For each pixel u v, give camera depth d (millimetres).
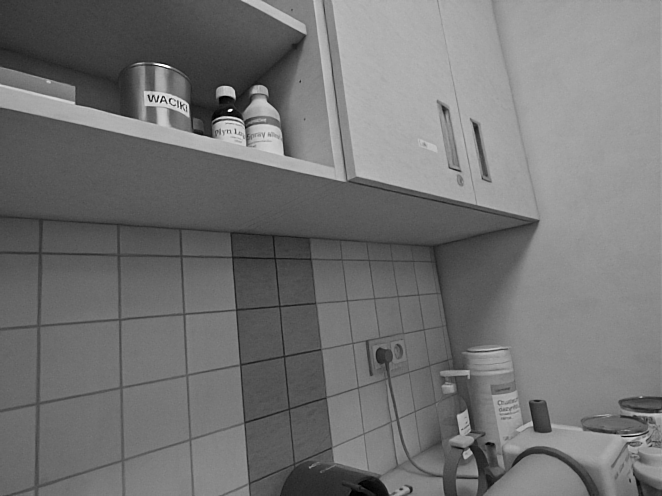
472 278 1170
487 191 841
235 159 440
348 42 602
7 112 306
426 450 1023
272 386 755
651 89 883
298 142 610
